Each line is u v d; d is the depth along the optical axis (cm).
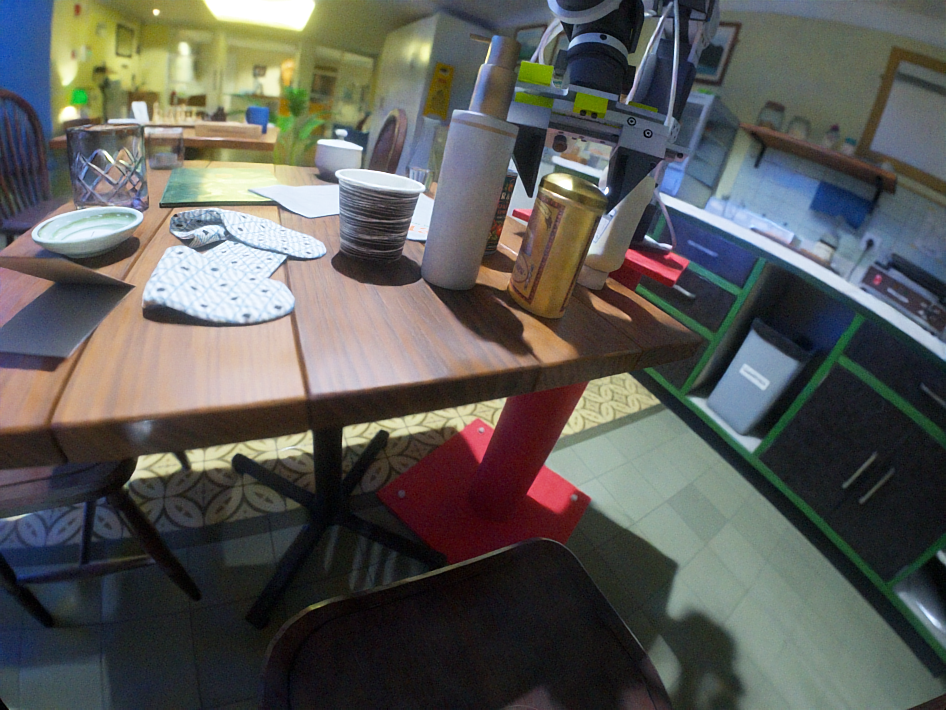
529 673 30.7
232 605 58.8
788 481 114.0
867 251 118.9
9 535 44.8
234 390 15.7
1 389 10.2
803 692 59.1
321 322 22.4
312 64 641.1
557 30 36.2
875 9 82.6
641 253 53.8
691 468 132.6
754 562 97.3
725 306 134.8
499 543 88.1
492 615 35.5
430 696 27.1
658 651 70.3
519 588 38.9
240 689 46.5
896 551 76.5
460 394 22.3
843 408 97.3
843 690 57.6
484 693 28.3
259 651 53.5
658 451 137.1
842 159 108.1
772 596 86.3
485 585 38.4
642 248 55.5
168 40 470.6
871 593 83.6
